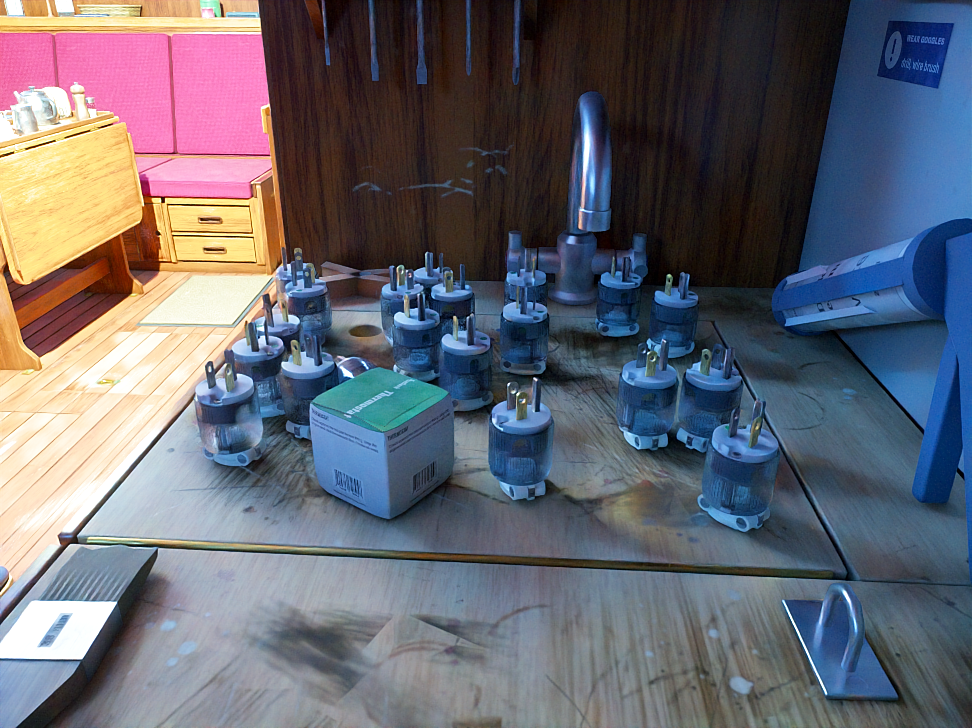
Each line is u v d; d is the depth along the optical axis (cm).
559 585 37.6
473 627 35.0
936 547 40.3
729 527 41.8
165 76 379.7
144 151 387.5
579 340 64.8
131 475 46.2
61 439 221.4
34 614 33.8
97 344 282.5
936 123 50.8
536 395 42.5
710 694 31.7
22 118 257.7
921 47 53.0
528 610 36.0
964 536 41.1
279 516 42.5
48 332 292.5
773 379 58.2
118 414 234.8
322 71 70.8
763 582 37.8
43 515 188.7
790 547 40.3
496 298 73.9
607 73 69.2
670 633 34.8
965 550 40.1
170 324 299.4
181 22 378.2
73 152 270.7
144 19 378.7
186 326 297.9
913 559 39.4
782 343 64.4
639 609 36.1
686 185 73.1
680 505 43.6
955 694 31.7
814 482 45.7
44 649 32.0
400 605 36.3
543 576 38.2
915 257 40.9
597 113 54.2
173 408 53.7
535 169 73.4
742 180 72.5
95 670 32.7
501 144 72.6
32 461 210.8
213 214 343.9
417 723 30.4
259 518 42.4
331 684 32.1
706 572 38.6
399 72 70.4
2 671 31.1
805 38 66.9
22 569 170.8
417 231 76.8
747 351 62.9
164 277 351.0
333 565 38.9
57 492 197.5
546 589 37.3
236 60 375.2
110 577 36.2
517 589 37.3
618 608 36.2
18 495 196.3
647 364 46.7
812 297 55.2
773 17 66.4
